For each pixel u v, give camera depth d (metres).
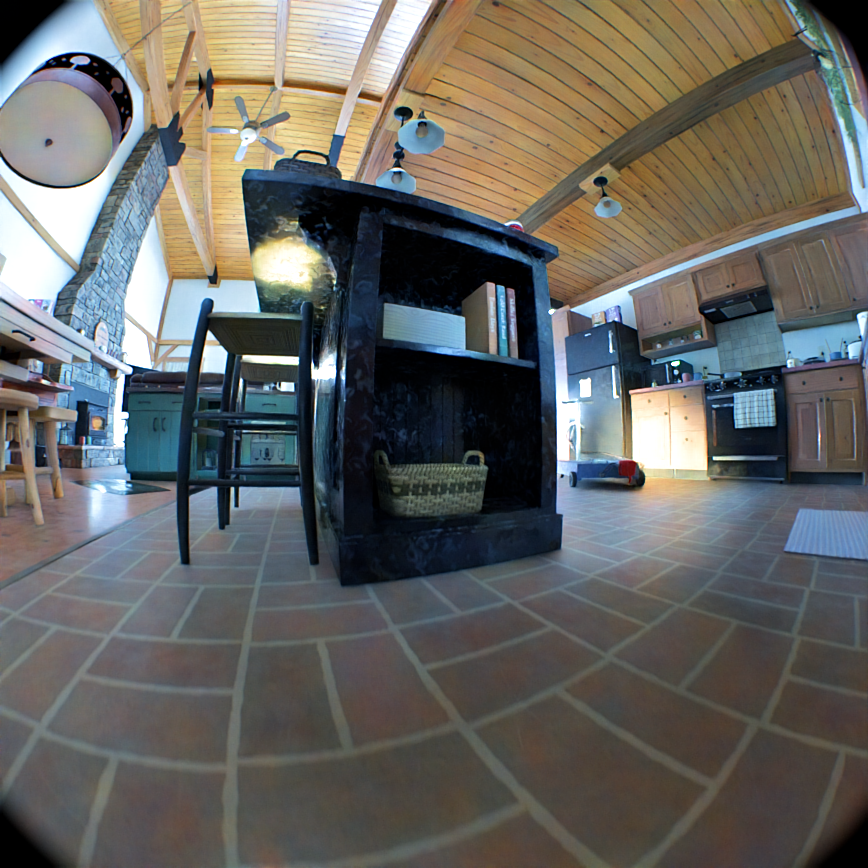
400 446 0.933
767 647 0.248
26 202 0.943
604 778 0.159
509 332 0.875
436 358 0.794
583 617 0.470
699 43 0.519
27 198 0.928
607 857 0.079
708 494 1.604
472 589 0.622
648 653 0.334
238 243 5.701
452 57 1.114
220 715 0.217
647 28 0.590
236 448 1.356
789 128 0.705
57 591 0.301
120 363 3.526
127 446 1.919
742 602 0.388
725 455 2.124
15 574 0.262
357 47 2.258
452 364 0.850
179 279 5.915
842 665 0.130
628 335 3.200
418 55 1.033
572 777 0.169
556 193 2.295
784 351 1.912
